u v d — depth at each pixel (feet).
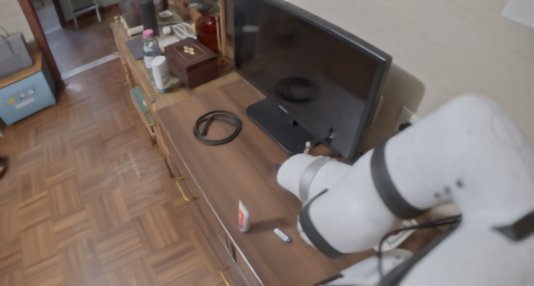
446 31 1.542
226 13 3.986
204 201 2.542
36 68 6.268
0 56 5.710
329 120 2.295
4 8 5.784
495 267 0.422
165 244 4.726
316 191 1.318
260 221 2.234
